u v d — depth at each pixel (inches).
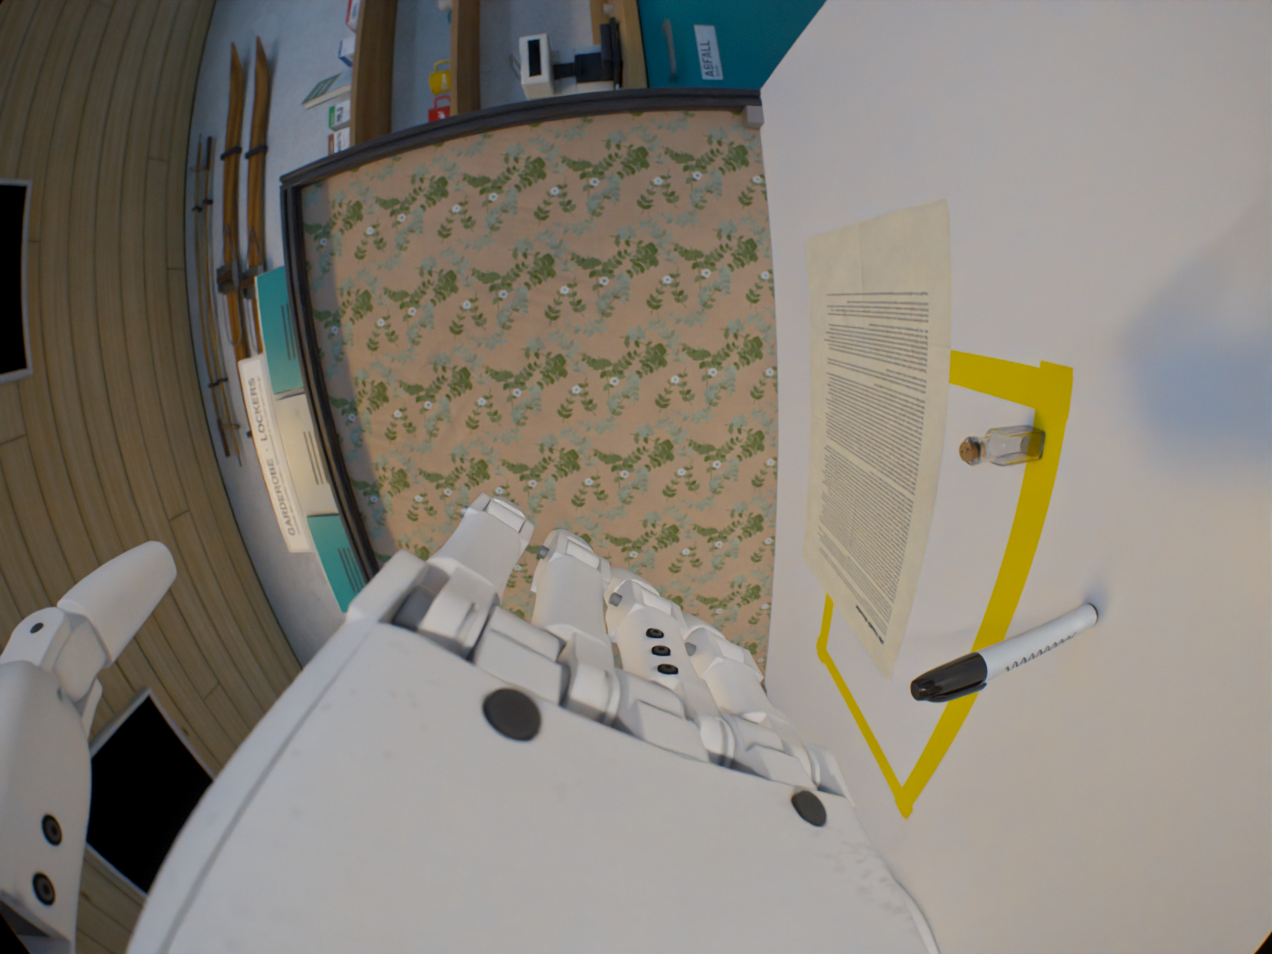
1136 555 5.21
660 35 24.06
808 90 15.25
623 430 27.98
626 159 22.51
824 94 14.12
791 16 23.46
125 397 33.73
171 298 40.95
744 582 32.40
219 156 38.57
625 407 27.50
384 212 22.31
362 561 29.10
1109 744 4.93
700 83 25.52
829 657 22.04
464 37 33.69
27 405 17.33
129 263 31.35
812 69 14.25
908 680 14.15
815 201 17.83
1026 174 6.53
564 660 2.35
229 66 33.14
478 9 36.72
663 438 28.31
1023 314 7.98
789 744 2.45
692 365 26.88
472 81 38.30
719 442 28.61
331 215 21.88
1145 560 4.96
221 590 49.85
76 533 24.33
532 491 28.97
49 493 20.65
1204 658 3.13
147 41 18.06
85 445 26.80
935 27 6.98
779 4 23.07
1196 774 2.41
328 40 35.55
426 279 24.02
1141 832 3.07
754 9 23.29
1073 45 3.55
